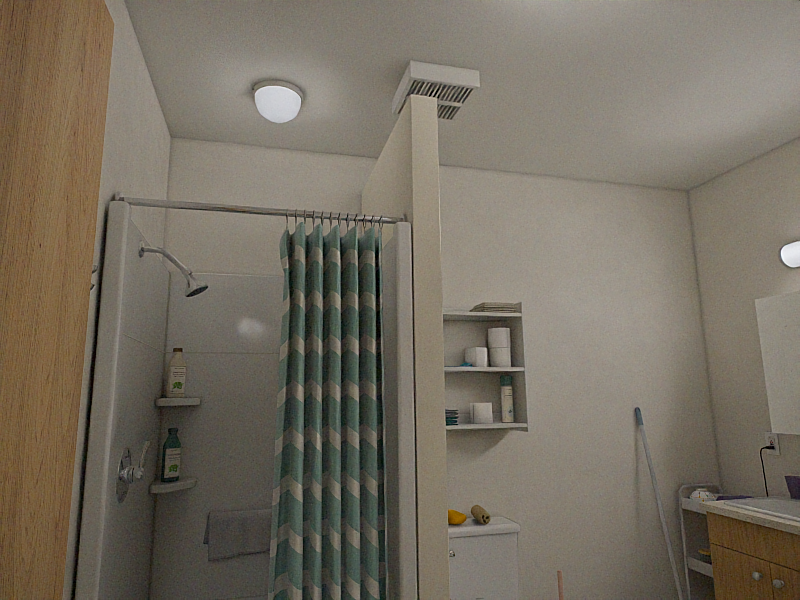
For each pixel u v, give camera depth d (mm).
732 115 2383
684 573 2811
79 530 1399
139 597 1977
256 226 2555
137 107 1867
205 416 2315
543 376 2801
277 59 1951
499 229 2886
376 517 1589
